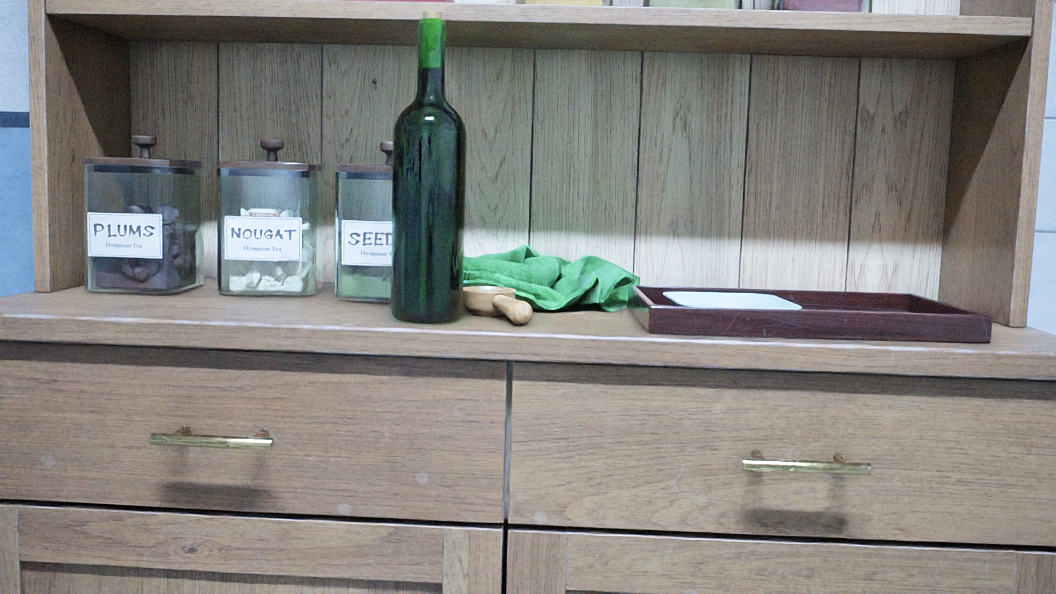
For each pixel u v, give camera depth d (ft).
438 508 3.207
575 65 4.221
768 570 3.178
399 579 3.242
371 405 3.178
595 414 3.146
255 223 3.713
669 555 3.188
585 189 4.280
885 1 4.129
